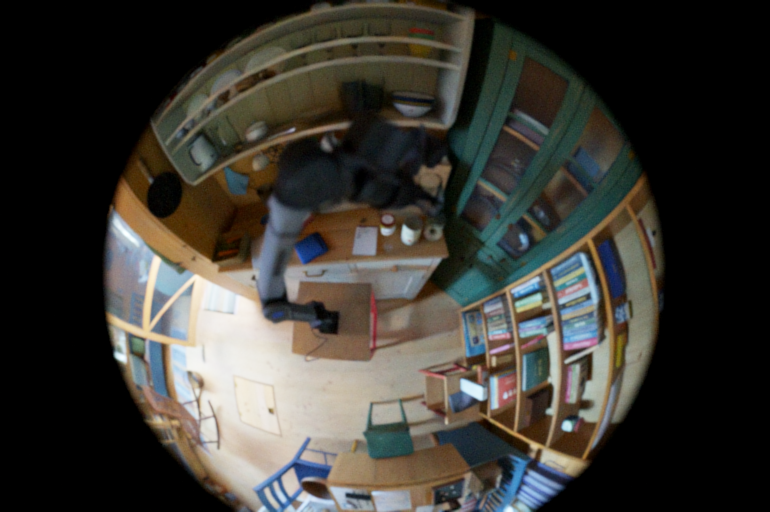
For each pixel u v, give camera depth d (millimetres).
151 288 612
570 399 271
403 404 1202
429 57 251
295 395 1197
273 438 962
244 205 874
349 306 720
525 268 698
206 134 315
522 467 289
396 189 225
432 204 264
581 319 329
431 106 378
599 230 225
